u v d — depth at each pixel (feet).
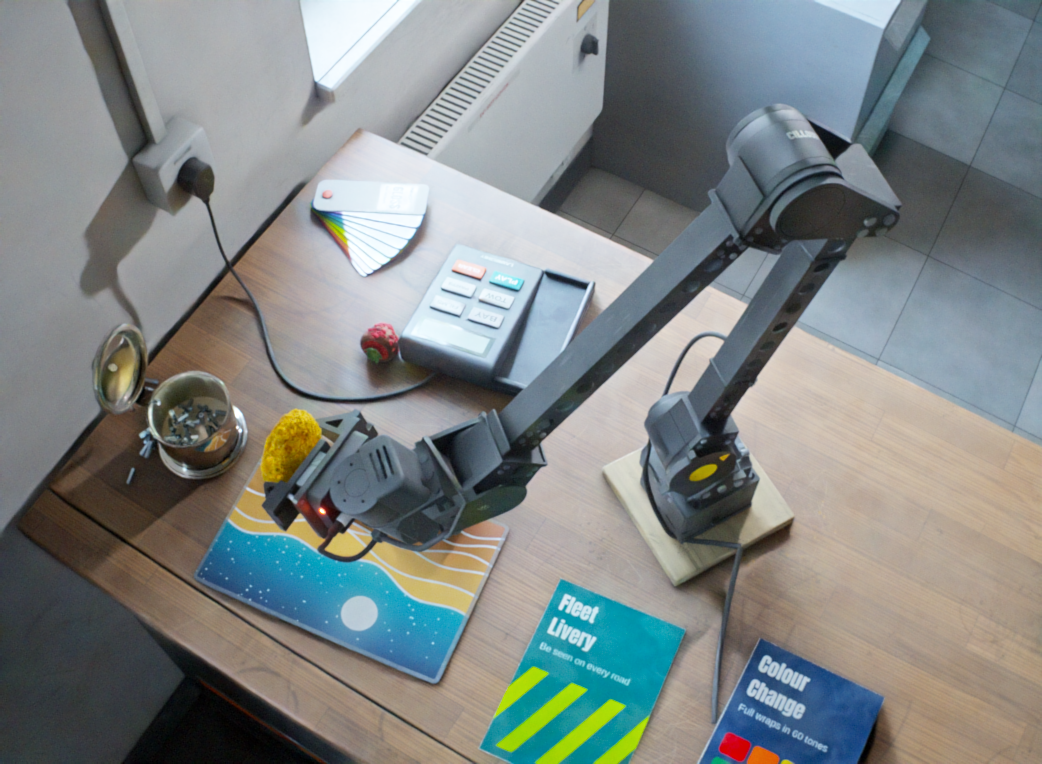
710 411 3.701
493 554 4.289
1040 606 4.136
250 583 4.236
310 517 3.677
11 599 4.837
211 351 4.785
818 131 2.958
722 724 3.878
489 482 3.457
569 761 3.887
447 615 4.167
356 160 5.318
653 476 4.196
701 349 4.755
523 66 6.409
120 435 4.582
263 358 4.763
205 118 4.626
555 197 8.825
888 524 4.332
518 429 3.395
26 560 4.825
